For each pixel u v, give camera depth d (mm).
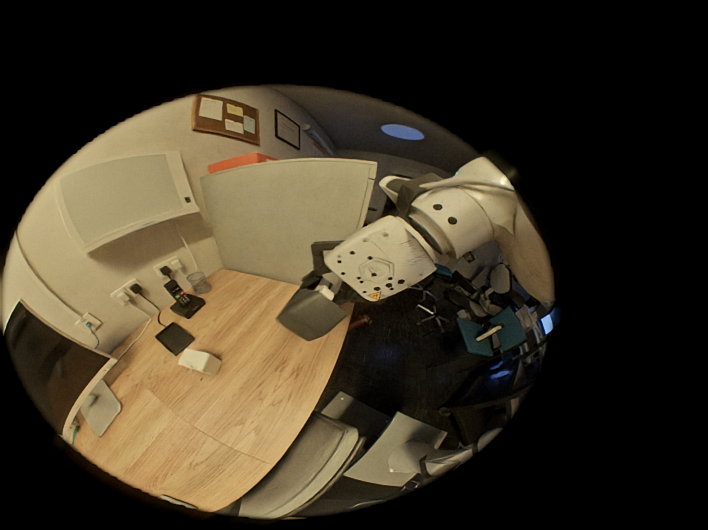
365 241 123
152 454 121
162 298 539
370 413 670
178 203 351
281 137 478
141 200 248
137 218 271
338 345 413
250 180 345
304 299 156
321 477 74
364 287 163
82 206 118
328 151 1050
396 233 101
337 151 1363
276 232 490
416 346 1054
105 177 114
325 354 393
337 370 975
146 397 263
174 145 192
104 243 215
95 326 295
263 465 153
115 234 229
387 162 1187
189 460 138
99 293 296
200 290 594
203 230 569
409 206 85
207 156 324
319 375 344
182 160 270
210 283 672
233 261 725
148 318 503
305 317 157
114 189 162
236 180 356
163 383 307
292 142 581
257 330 465
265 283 659
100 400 198
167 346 397
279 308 539
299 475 94
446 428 365
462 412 342
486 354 447
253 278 693
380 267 135
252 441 207
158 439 169
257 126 303
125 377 297
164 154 188
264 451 186
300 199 354
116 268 325
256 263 669
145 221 283
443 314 1326
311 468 101
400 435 235
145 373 322
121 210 218
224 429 228
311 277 210
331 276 549
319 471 89
